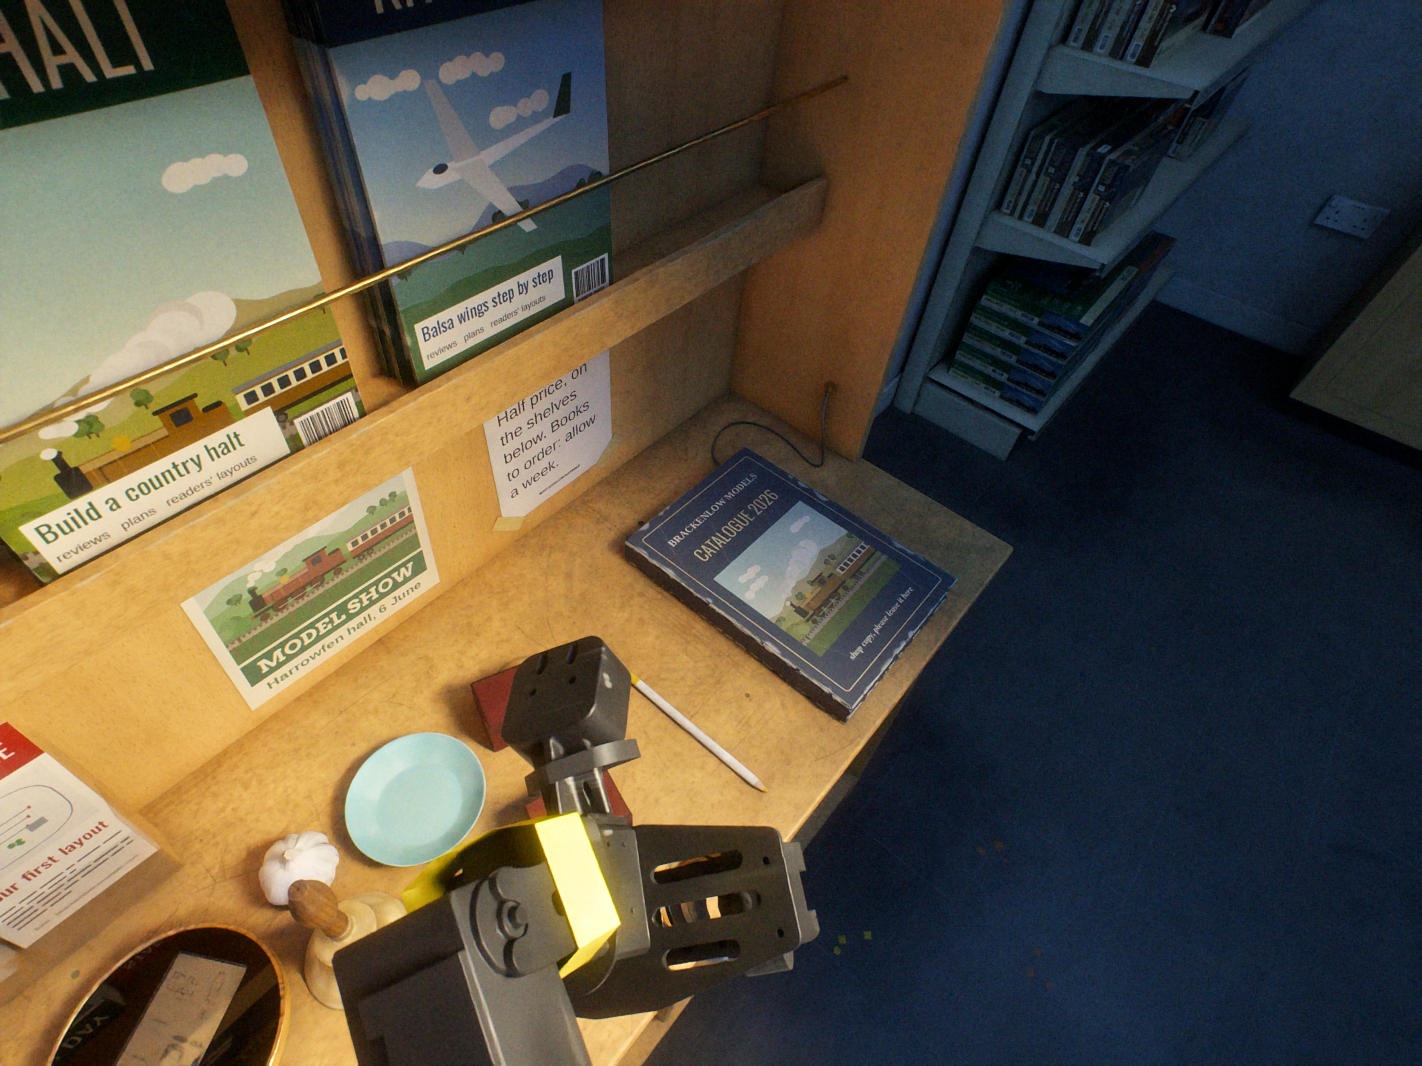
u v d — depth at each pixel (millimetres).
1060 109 1856
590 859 262
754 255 774
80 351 393
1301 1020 1299
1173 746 1619
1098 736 1624
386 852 642
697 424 1039
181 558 459
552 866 241
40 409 392
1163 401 2413
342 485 524
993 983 1305
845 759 732
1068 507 2075
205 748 685
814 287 897
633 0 600
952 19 649
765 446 1018
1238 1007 1305
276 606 657
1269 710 1690
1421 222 2210
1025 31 1575
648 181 727
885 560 857
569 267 641
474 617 815
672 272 683
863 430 965
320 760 703
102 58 344
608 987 299
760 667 794
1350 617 1877
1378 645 1826
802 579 832
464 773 694
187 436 456
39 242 359
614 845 299
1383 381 2169
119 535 455
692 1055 1215
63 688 546
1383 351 2133
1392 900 1438
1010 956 1334
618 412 905
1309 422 2376
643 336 860
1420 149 2184
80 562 446
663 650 801
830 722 757
